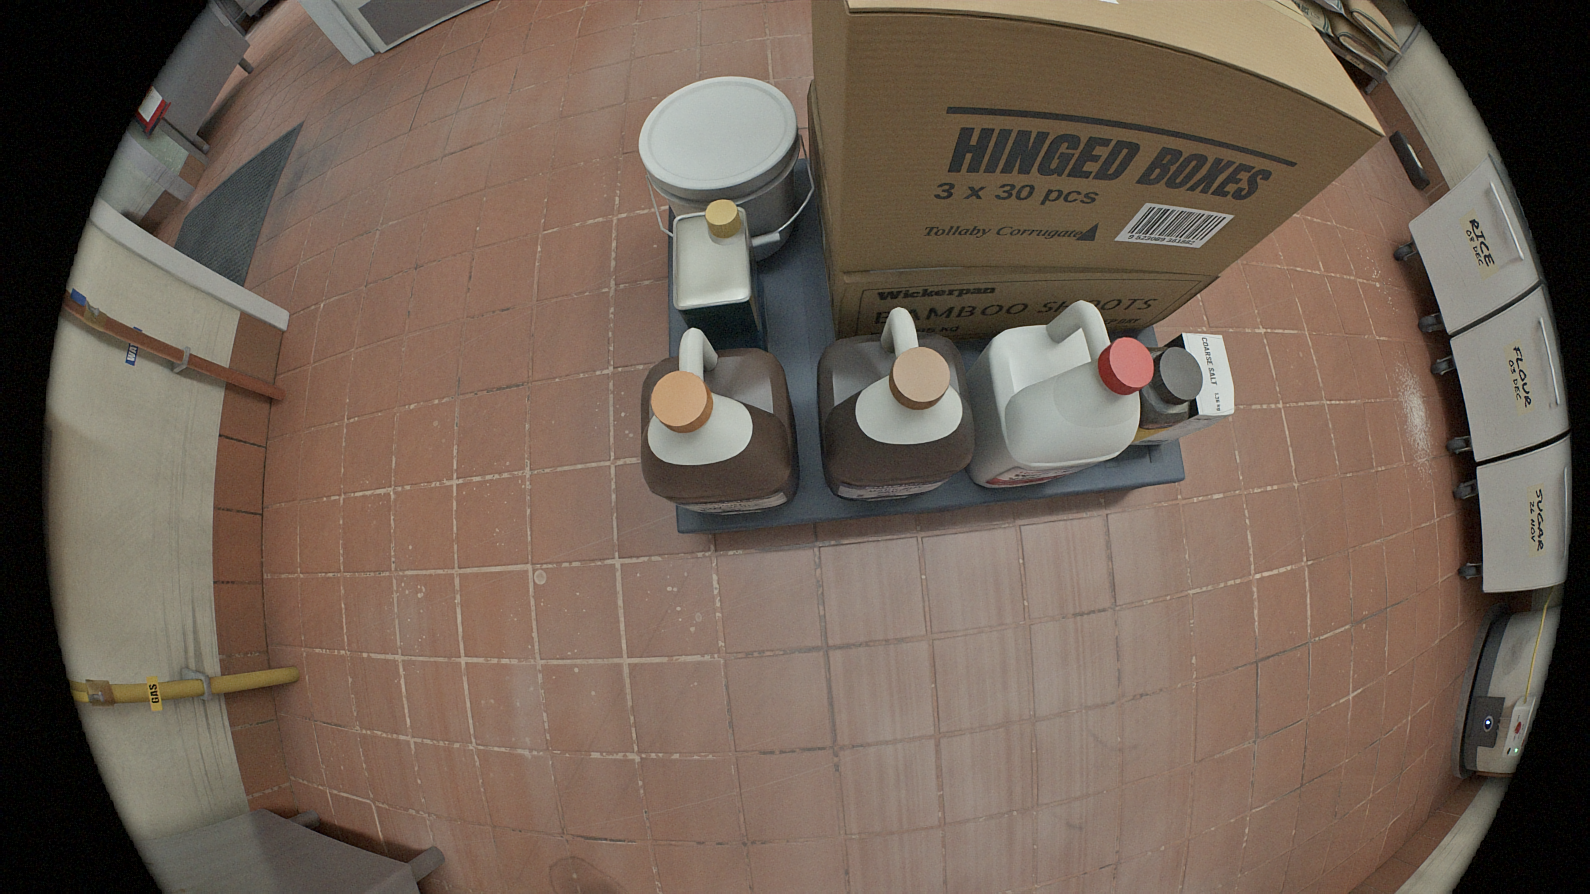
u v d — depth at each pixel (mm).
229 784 574
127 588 430
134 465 477
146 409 509
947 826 736
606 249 891
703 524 678
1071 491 670
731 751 765
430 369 872
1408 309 834
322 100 1054
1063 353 508
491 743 772
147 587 488
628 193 909
